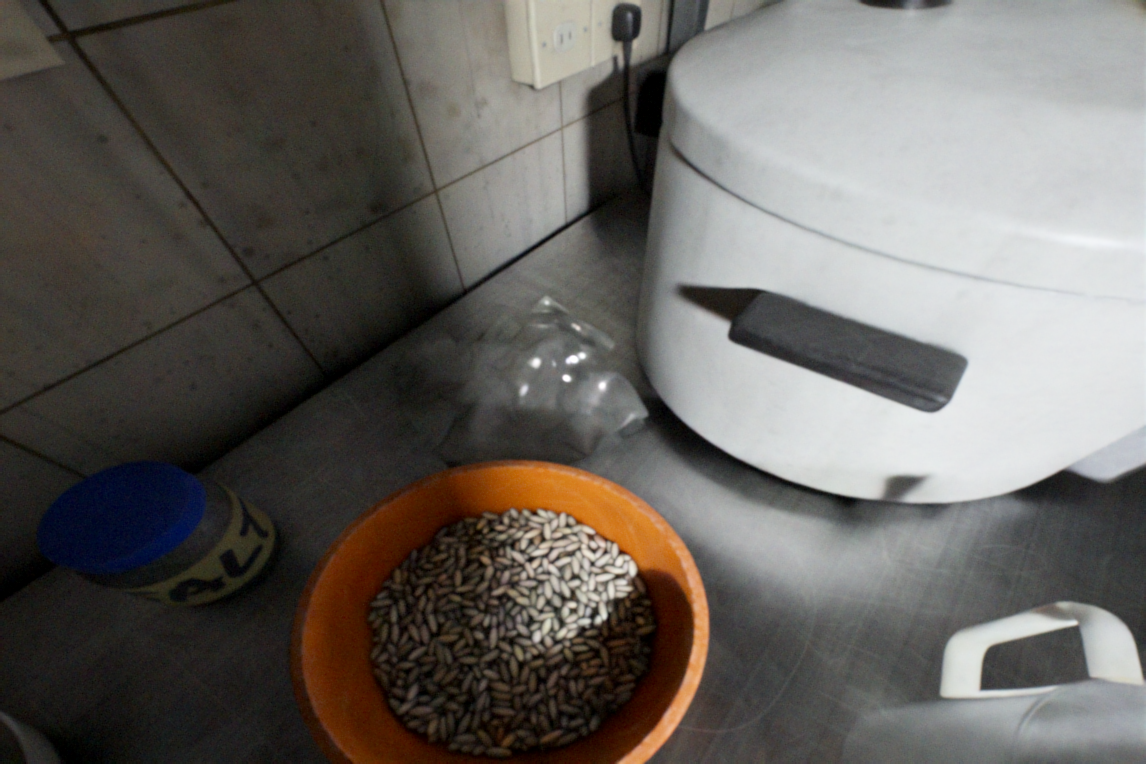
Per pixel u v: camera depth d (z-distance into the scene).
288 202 0.422
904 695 0.338
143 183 0.340
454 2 0.436
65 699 0.343
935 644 0.358
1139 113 0.199
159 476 0.333
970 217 0.200
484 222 0.618
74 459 0.402
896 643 0.359
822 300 0.264
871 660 0.352
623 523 0.370
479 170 0.565
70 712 0.338
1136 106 0.202
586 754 0.287
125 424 0.418
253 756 0.321
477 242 0.628
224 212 0.388
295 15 0.354
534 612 0.344
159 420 0.439
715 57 0.291
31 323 0.335
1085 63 0.228
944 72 0.227
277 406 0.529
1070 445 0.314
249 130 0.371
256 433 0.527
